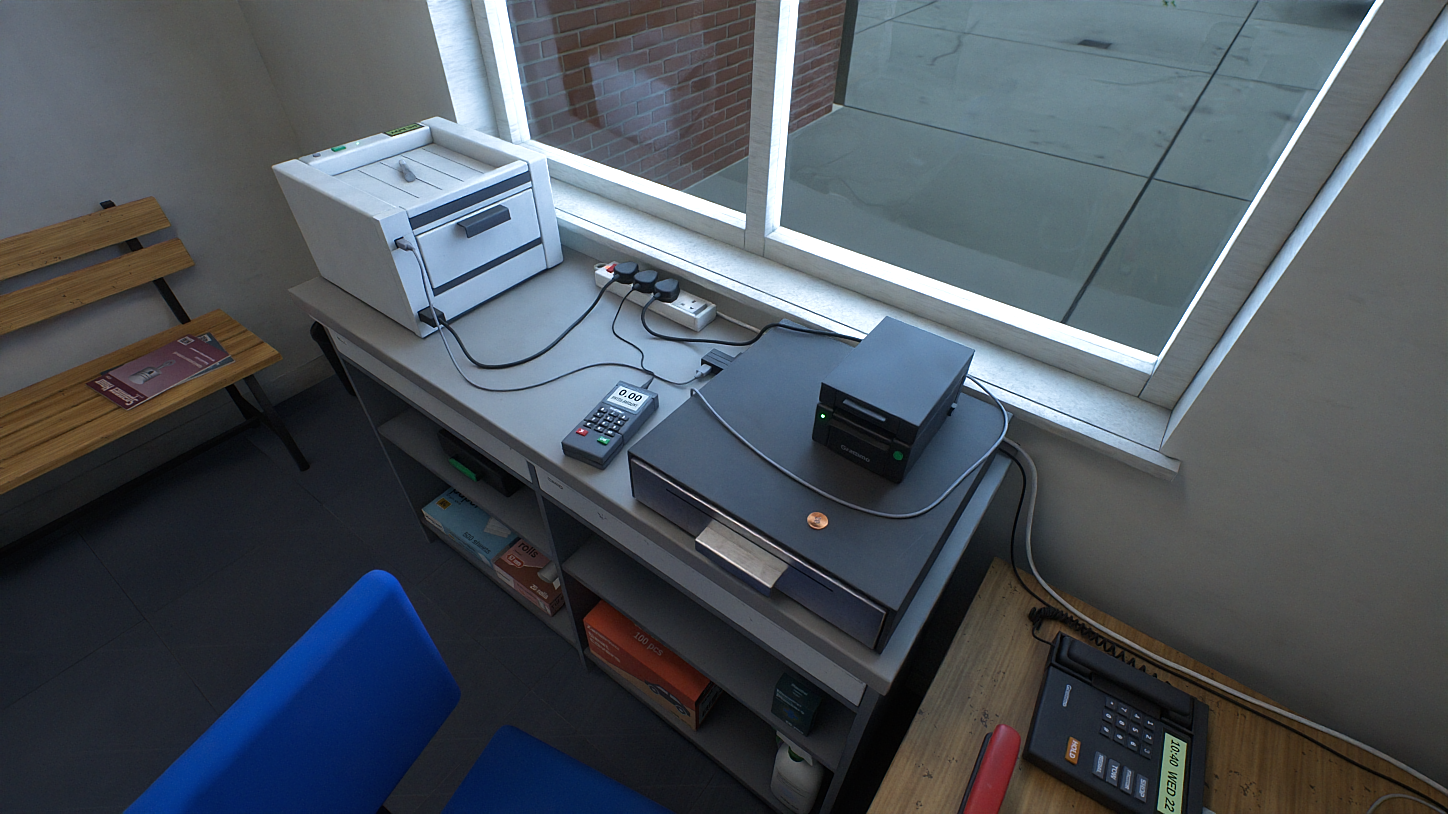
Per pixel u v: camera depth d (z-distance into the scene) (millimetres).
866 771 1539
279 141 2101
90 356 1937
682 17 3326
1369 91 708
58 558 1930
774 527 803
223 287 2143
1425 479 775
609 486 983
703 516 857
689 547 903
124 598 1837
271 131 2071
